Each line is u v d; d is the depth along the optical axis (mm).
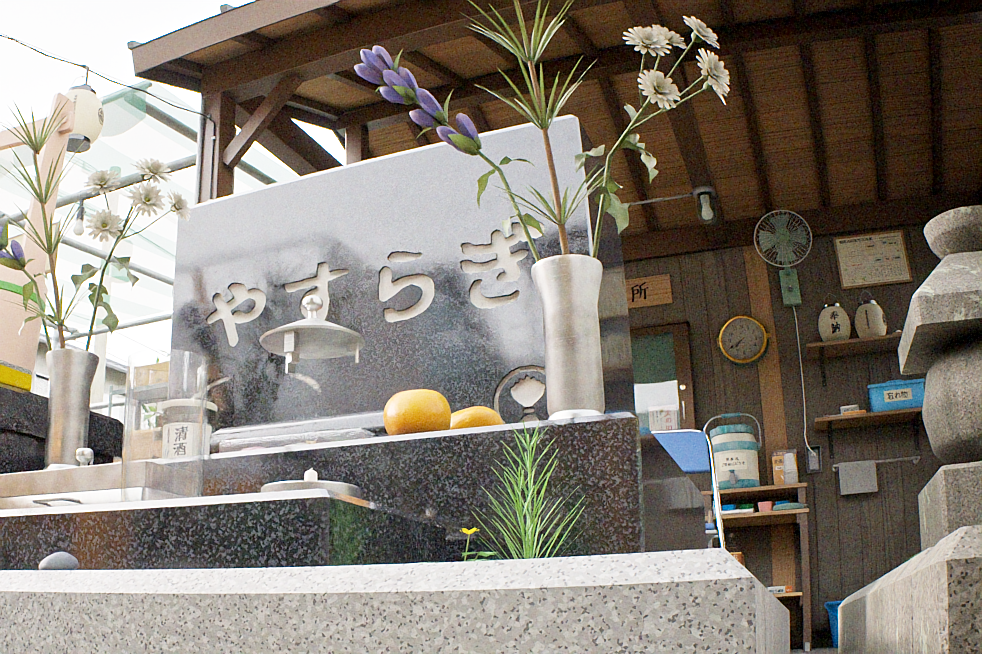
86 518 671
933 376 846
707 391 4663
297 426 1032
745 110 4114
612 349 1063
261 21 3047
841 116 3946
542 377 1030
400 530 660
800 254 4498
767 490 4171
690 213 4822
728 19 3487
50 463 1117
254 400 1229
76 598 462
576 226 1040
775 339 4509
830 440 4189
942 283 803
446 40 3125
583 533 719
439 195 1143
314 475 716
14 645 480
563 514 731
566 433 742
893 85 3672
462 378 1082
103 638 448
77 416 1129
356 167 1216
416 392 854
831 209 4398
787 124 4104
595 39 3875
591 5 2849
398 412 848
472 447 783
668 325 4766
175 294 1337
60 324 1137
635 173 4620
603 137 4518
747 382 4555
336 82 4182
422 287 1137
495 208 1099
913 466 4002
